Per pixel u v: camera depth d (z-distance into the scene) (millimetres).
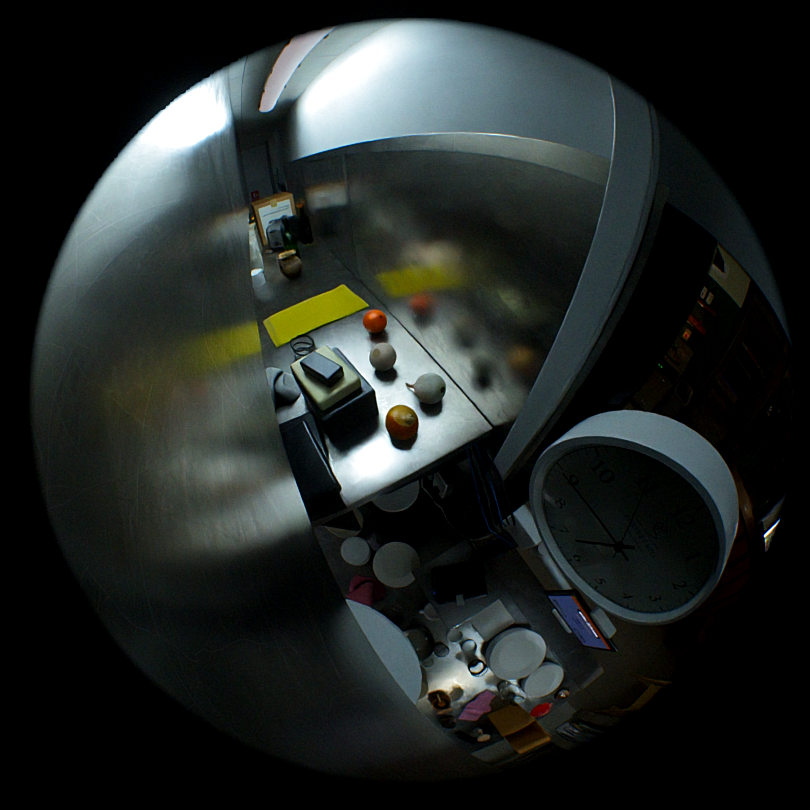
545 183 251
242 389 180
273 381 665
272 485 158
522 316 420
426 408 689
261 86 358
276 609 75
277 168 2106
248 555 82
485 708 632
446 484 1056
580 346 312
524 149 237
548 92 132
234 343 200
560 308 343
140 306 60
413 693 121
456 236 466
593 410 347
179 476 63
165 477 55
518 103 182
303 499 458
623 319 249
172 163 70
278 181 2370
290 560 120
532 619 936
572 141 175
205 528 64
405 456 607
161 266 79
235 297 260
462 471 968
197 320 123
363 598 991
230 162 463
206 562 55
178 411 77
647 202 140
